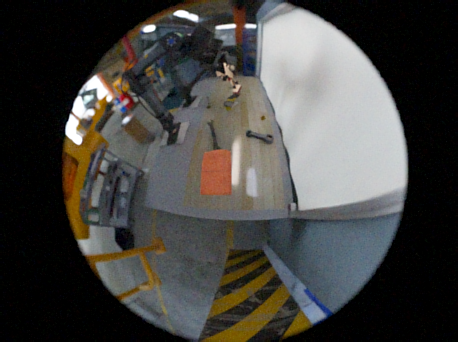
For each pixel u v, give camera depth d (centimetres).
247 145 51.3
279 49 30.8
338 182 18.1
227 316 13.4
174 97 191.7
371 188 7.8
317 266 21.4
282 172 45.1
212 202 41.4
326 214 17.2
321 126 21.8
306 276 24.3
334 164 19.3
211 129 55.9
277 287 29.9
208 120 60.7
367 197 8.5
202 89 83.2
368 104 5.7
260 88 77.7
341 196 16.3
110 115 391.4
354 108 9.3
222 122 59.0
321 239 25.5
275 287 30.3
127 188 110.0
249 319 11.6
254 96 70.6
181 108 68.9
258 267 55.7
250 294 27.5
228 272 49.8
